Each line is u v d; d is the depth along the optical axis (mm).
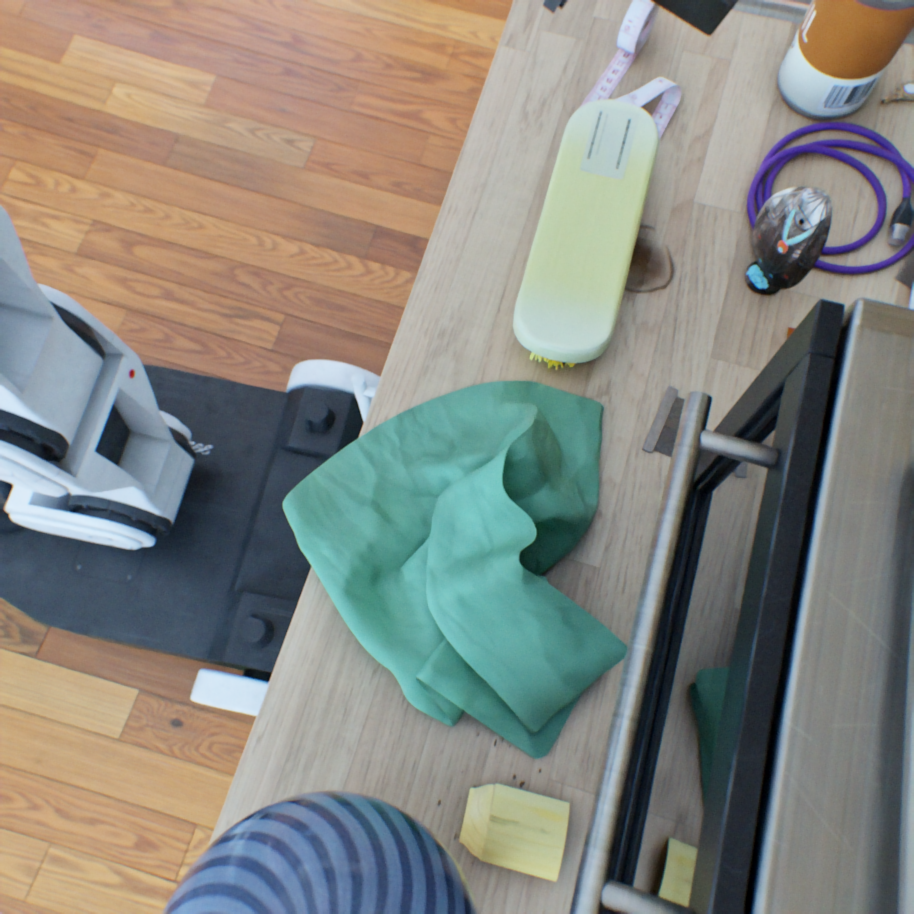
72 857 1356
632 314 654
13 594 1316
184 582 1322
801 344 386
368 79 1845
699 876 321
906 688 322
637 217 626
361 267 1699
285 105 1822
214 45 1870
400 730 555
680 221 681
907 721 306
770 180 686
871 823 308
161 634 1297
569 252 616
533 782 545
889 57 660
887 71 726
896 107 714
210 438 1399
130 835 1365
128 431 1166
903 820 295
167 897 1337
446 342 646
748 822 311
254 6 1904
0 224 738
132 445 1170
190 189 1754
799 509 348
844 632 329
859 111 713
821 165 697
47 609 1309
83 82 1834
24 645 1459
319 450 1348
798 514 348
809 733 317
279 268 1697
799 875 302
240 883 362
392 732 555
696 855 331
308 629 576
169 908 381
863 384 362
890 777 312
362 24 1891
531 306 602
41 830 1368
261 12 1899
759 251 643
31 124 1799
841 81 671
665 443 619
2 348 831
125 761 1399
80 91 1827
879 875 302
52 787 1388
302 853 368
